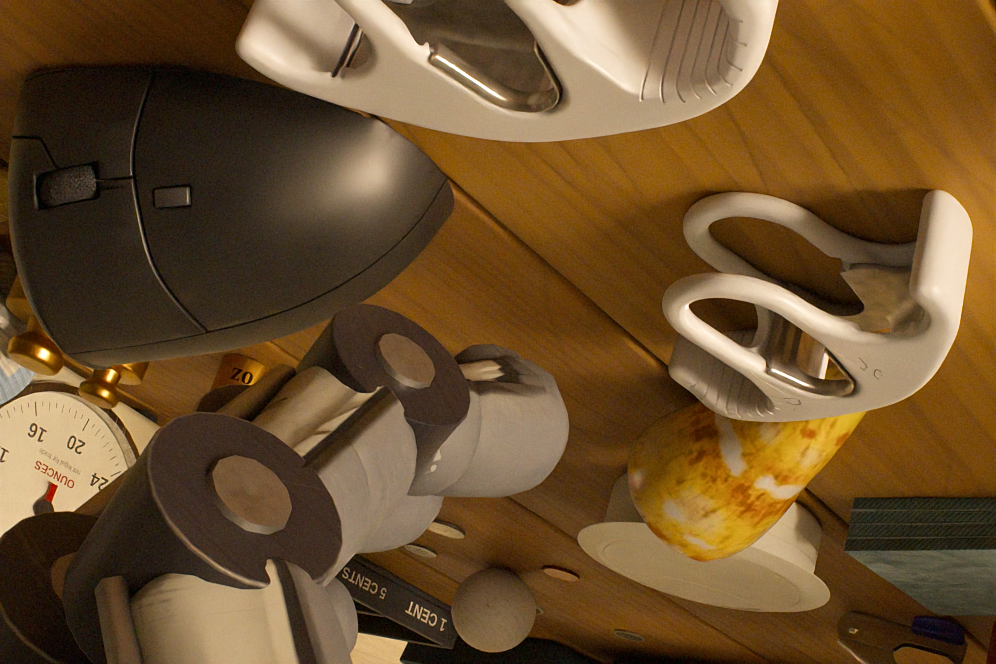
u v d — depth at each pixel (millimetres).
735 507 384
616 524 470
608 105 237
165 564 73
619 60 231
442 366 100
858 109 258
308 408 90
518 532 620
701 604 646
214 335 336
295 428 88
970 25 225
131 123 314
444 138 317
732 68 219
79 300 327
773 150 281
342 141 311
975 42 229
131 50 319
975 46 230
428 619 809
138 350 341
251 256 314
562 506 561
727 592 503
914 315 310
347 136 311
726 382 353
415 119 261
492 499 582
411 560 740
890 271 303
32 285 330
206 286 320
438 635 816
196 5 293
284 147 308
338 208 313
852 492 450
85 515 92
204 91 312
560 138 252
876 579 532
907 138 262
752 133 278
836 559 522
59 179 317
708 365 355
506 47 264
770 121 272
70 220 320
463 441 100
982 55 231
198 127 309
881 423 392
